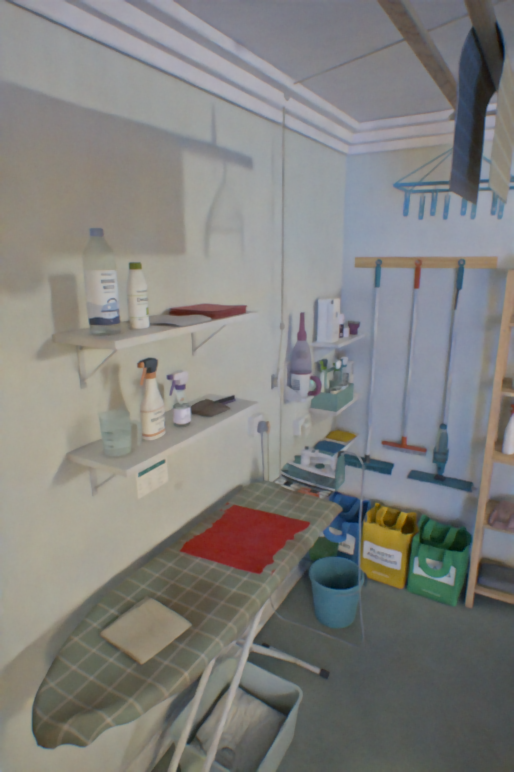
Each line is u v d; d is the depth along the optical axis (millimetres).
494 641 2370
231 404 1706
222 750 1771
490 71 1005
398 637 2399
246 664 2007
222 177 1739
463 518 2832
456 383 2675
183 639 1236
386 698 2073
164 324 1350
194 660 1169
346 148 2618
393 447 2948
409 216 2596
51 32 1112
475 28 810
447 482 2746
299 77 1875
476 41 874
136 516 1578
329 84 1957
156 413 1377
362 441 3042
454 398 2699
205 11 1357
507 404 2569
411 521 2905
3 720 1241
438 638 2391
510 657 2276
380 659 2271
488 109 2220
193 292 1682
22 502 1206
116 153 1317
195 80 1519
